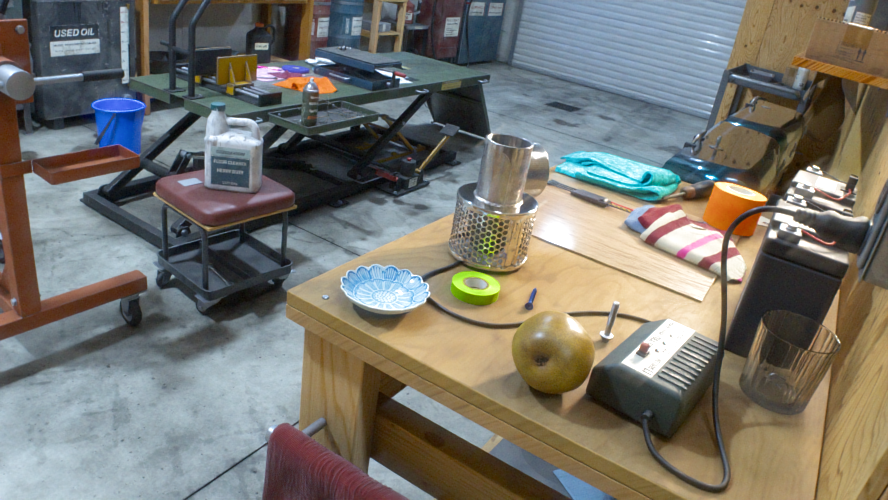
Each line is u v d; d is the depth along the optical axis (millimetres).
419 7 6507
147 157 2876
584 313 756
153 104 4326
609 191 1183
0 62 1407
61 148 3364
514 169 780
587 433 566
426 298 699
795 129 2120
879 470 400
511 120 5400
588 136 5318
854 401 547
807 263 656
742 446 578
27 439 1562
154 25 4496
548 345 568
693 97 6933
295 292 706
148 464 1566
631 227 1016
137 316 2028
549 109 6035
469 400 606
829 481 511
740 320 711
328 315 681
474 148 4484
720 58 6672
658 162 4927
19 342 1893
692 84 6905
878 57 1177
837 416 593
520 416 578
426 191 3585
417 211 3307
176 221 2565
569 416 584
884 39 1162
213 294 2119
